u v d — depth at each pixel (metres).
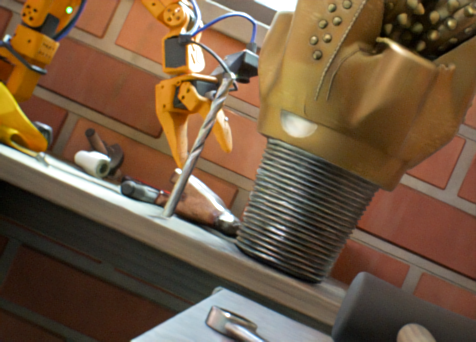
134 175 1.671
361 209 1.262
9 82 1.529
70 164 1.543
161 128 1.677
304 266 1.237
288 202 1.232
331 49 1.193
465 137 1.681
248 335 0.721
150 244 1.156
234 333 0.731
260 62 1.276
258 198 1.250
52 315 1.658
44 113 1.676
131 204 1.260
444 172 1.675
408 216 1.669
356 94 1.203
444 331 0.958
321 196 1.228
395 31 1.323
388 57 1.204
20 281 1.661
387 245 1.670
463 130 1.681
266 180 1.248
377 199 1.670
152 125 1.676
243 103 1.682
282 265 1.231
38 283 1.661
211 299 0.910
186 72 1.466
